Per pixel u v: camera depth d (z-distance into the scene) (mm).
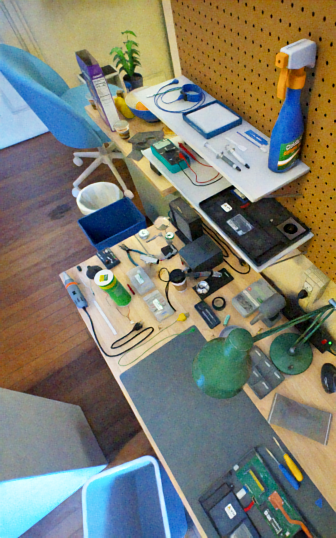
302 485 829
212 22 639
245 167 642
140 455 1543
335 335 1019
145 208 2293
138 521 1383
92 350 1835
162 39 3061
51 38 2530
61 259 2194
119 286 1029
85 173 2443
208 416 921
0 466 864
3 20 2288
